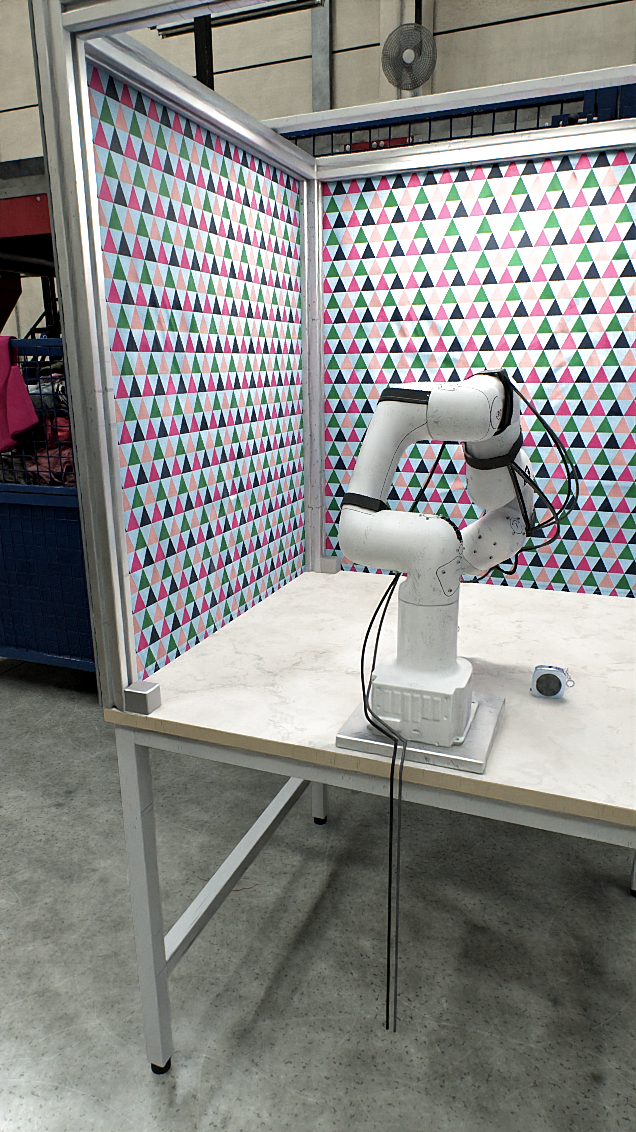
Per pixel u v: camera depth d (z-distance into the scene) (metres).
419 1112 1.218
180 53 8.456
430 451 1.650
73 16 0.838
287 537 1.684
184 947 1.311
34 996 1.454
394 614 1.487
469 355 1.566
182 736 1.055
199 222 1.224
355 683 1.169
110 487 1.019
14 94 9.371
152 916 1.200
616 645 1.308
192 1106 1.233
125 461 1.096
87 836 1.948
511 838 1.914
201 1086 1.267
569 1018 1.388
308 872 1.797
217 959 1.538
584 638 1.344
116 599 1.041
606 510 1.542
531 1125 1.194
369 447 1.009
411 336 1.601
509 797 0.885
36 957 1.550
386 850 1.874
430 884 1.750
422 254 1.549
